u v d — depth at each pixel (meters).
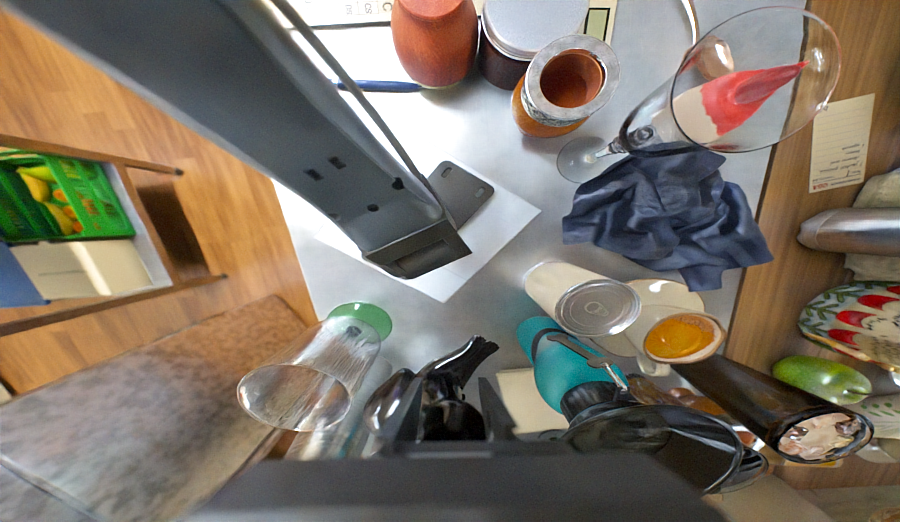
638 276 0.340
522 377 0.376
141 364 0.706
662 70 0.268
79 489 0.521
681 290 0.328
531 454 0.068
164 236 1.216
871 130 0.286
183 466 0.665
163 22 0.060
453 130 0.286
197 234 1.213
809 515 0.394
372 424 0.148
